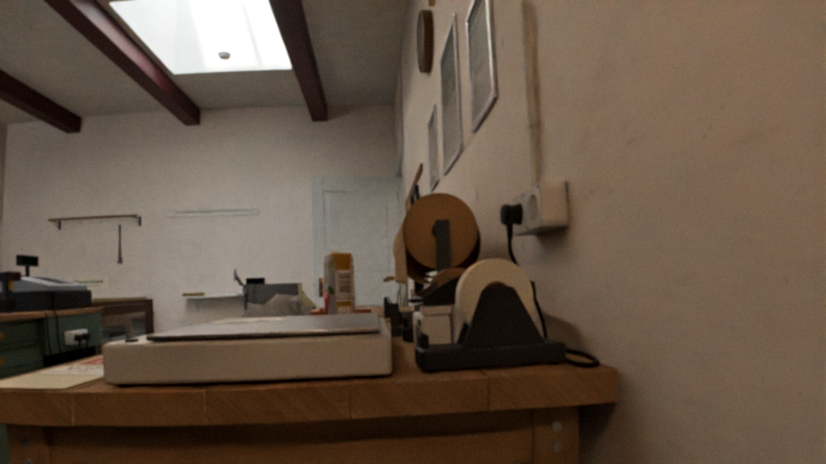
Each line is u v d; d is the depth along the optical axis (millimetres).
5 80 3374
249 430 536
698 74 377
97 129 4558
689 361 410
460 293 576
